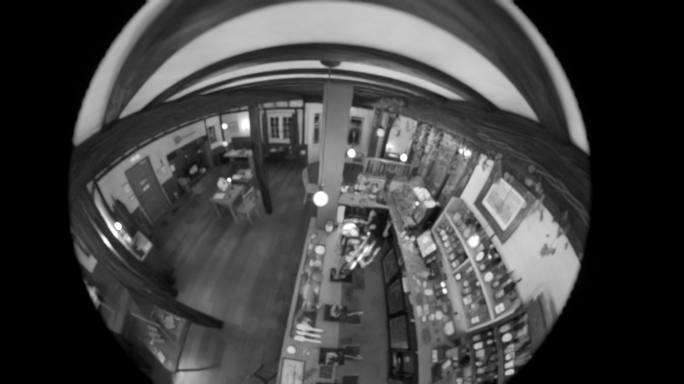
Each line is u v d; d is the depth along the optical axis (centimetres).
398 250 215.4
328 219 200.7
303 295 131.6
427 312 112.0
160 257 142.2
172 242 224.5
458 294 92.1
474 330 47.7
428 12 6.2
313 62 55.2
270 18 14.5
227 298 175.9
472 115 46.4
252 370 80.2
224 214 345.7
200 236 269.0
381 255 294.1
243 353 101.8
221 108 137.4
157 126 57.6
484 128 40.1
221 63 32.1
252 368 83.4
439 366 43.5
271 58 35.7
